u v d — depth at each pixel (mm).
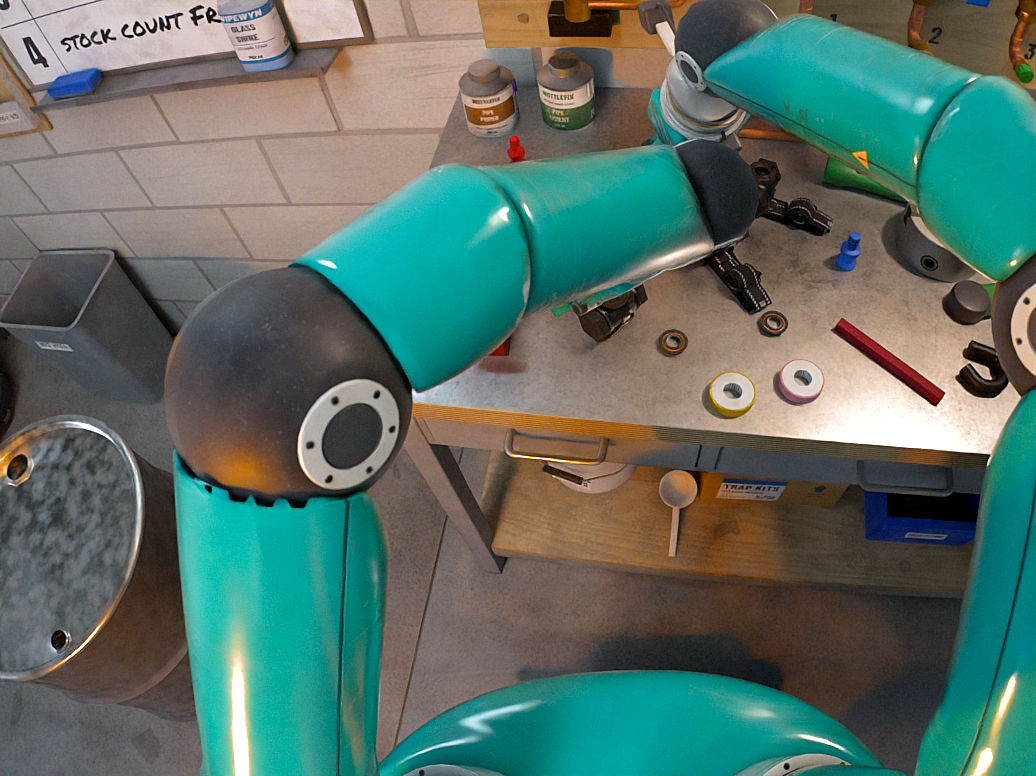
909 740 1251
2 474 1054
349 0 986
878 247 837
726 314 812
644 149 353
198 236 1630
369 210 262
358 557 244
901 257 824
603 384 783
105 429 1048
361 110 1206
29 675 834
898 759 1234
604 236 301
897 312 782
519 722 556
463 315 250
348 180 1377
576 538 1421
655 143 583
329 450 218
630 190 315
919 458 707
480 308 254
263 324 211
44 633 888
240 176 1412
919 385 716
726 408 732
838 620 1417
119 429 1956
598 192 301
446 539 1650
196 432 213
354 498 234
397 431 238
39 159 1443
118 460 1036
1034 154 222
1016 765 241
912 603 1406
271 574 227
